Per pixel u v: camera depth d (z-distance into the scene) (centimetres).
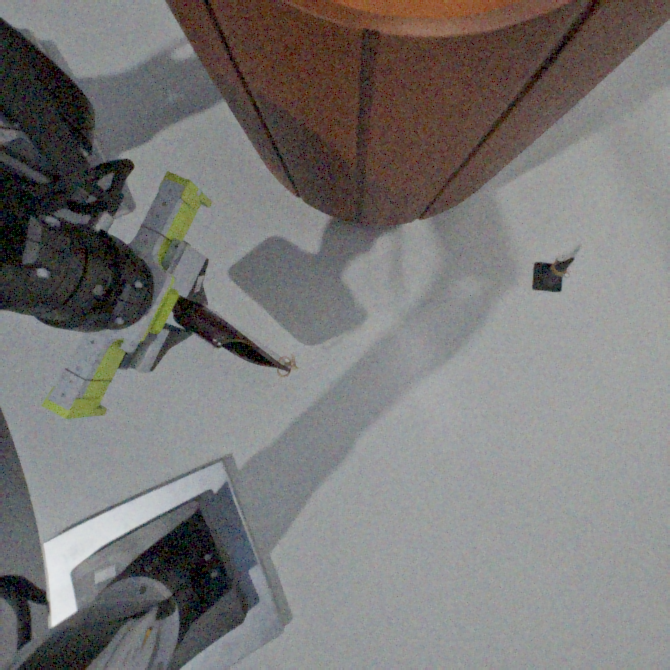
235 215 49.4
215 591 42.6
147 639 33.6
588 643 44.8
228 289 48.5
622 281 48.5
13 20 51.3
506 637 44.7
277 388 47.3
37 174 18.7
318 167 29.8
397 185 30.3
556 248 48.9
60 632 31.9
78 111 19.7
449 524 45.8
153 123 50.6
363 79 18.3
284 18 16.0
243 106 26.8
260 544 45.6
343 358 47.6
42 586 45.7
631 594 45.2
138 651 32.6
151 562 39.3
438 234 49.1
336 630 44.7
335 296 48.4
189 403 47.2
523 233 49.1
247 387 47.3
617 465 46.4
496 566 45.3
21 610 44.8
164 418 47.0
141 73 51.1
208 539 43.1
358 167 28.4
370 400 47.1
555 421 46.9
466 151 25.2
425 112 20.0
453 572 45.3
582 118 50.4
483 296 48.3
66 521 46.0
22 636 43.9
